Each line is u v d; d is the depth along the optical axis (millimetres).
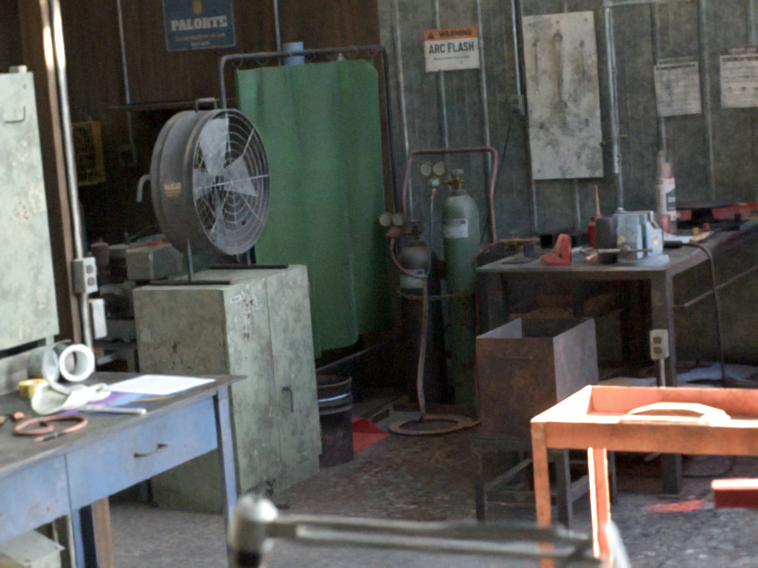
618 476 6970
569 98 8432
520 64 8546
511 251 8072
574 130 8445
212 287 6796
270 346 7034
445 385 8550
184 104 9062
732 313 8250
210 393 4988
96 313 5441
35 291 5220
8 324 5108
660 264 6460
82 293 5374
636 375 7970
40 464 4304
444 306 8941
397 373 9127
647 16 8221
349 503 6874
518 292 8001
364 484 7158
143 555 6364
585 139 8426
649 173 8333
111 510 7053
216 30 9309
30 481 4269
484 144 8696
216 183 7018
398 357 9110
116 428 4490
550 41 8432
